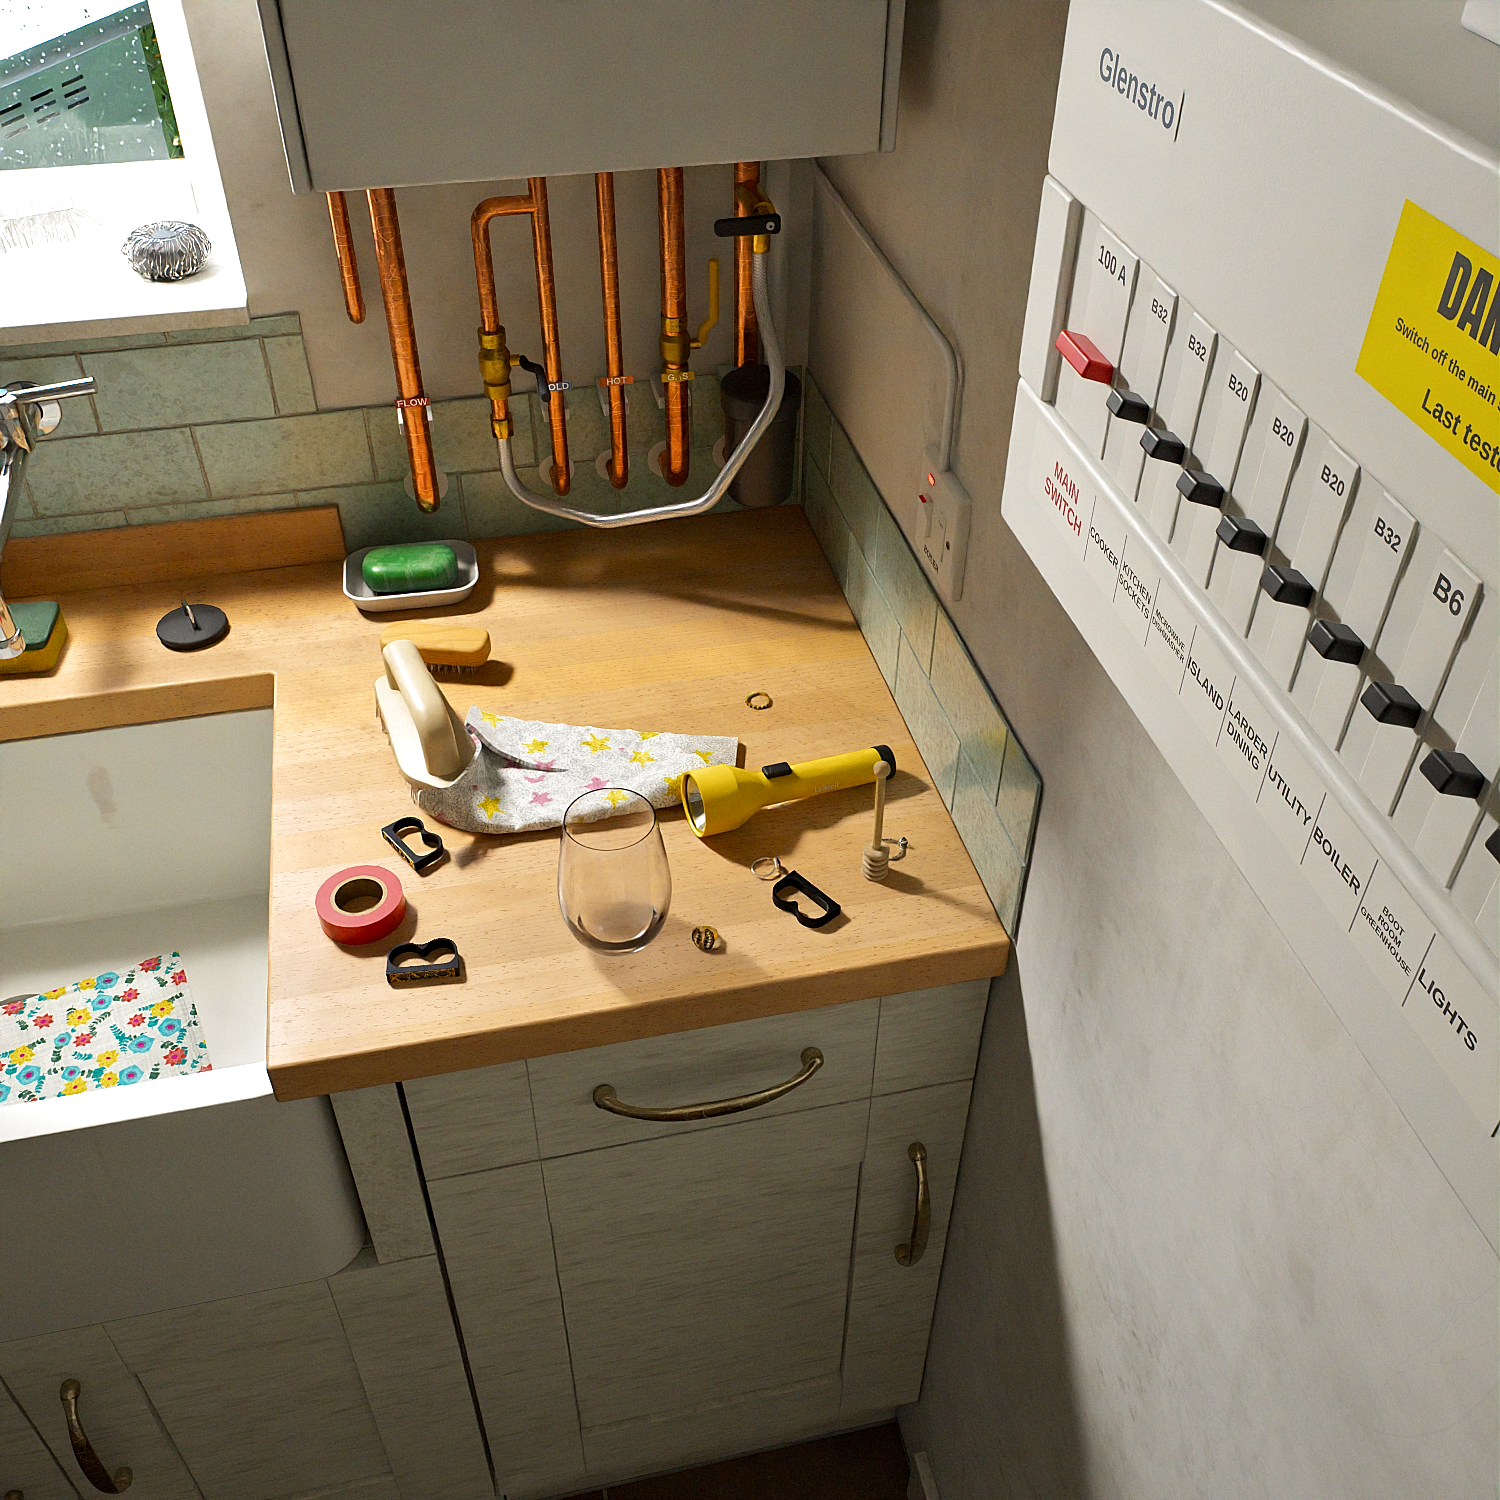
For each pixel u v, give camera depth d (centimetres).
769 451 130.8
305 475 138.2
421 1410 135.4
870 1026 113.4
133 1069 129.2
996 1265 123.6
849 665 132.2
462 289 130.7
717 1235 129.1
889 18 95.3
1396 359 40.8
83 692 128.3
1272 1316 76.5
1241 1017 75.2
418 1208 115.3
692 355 139.8
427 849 114.1
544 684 129.7
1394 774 44.3
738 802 112.8
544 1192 117.8
